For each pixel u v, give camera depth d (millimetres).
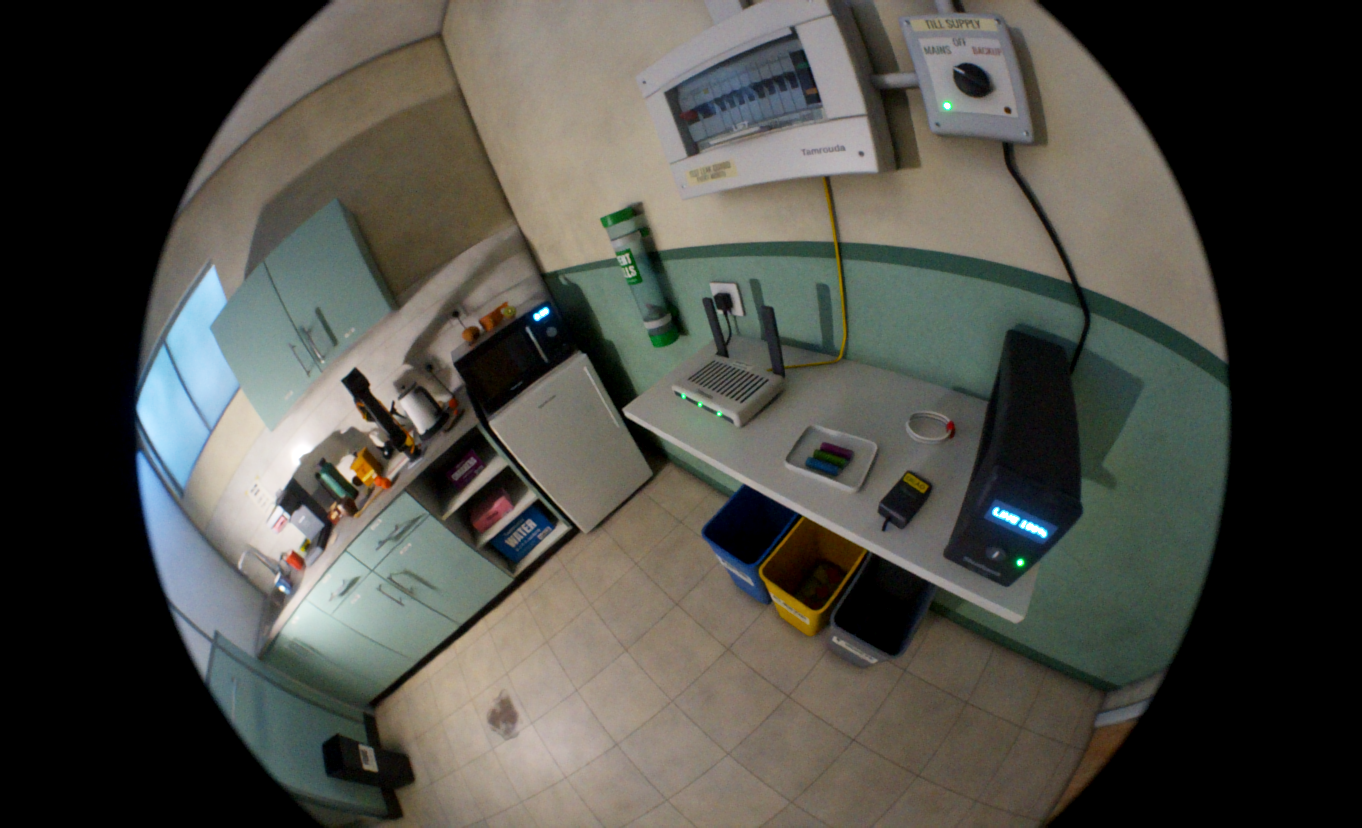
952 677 620
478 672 1115
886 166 272
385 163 764
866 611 914
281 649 447
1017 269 252
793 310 630
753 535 1210
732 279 695
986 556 218
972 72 100
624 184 706
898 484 348
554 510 1504
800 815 446
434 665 1153
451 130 901
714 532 1018
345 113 455
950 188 263
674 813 543
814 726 704
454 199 1090
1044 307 244
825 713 728
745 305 721
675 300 901
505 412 1175
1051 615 388
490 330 1197
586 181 793
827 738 653
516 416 1203
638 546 1524
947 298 370
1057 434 168
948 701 562
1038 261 219
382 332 1078
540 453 1321
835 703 744
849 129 247
